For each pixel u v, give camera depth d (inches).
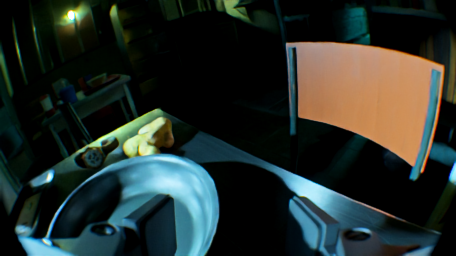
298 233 2.96
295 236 3.09
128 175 10.07
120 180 9.94
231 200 8.58
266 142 64.68
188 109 104.31
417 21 32.27
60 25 134.05
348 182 41.95
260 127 73.35
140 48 103.24
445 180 28.45
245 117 82.56
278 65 108.94
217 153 11.91
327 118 19.44
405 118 11.75
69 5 133.55
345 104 17.30
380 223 5.40
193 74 104.80
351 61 15.43
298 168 51.12
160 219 2.91
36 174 40.84
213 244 6.77
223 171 10.41
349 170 44.98
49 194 11.18
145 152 11.96
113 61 96.52
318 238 2.23
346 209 6.53
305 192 7.92
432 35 30.28
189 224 7.59
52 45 134.28
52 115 41.14
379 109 14.17
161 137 13.24
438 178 30.21
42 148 78.86
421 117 10.20
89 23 151.32
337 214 6.50
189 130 15.23
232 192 8.99
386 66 12.50
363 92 15.29
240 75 125.93
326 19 129.68
